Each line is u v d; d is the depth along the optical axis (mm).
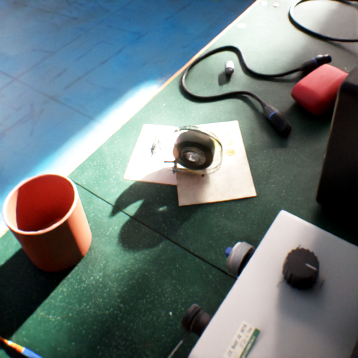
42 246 457
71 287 484
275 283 397
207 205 561
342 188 498
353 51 798
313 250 420
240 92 714
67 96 1807
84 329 450
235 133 653
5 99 1805
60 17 2282
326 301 383
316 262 390
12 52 2058
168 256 510
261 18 891
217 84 740
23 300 474
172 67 1929
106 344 438
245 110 691
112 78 1886
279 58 789
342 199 509
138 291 479
